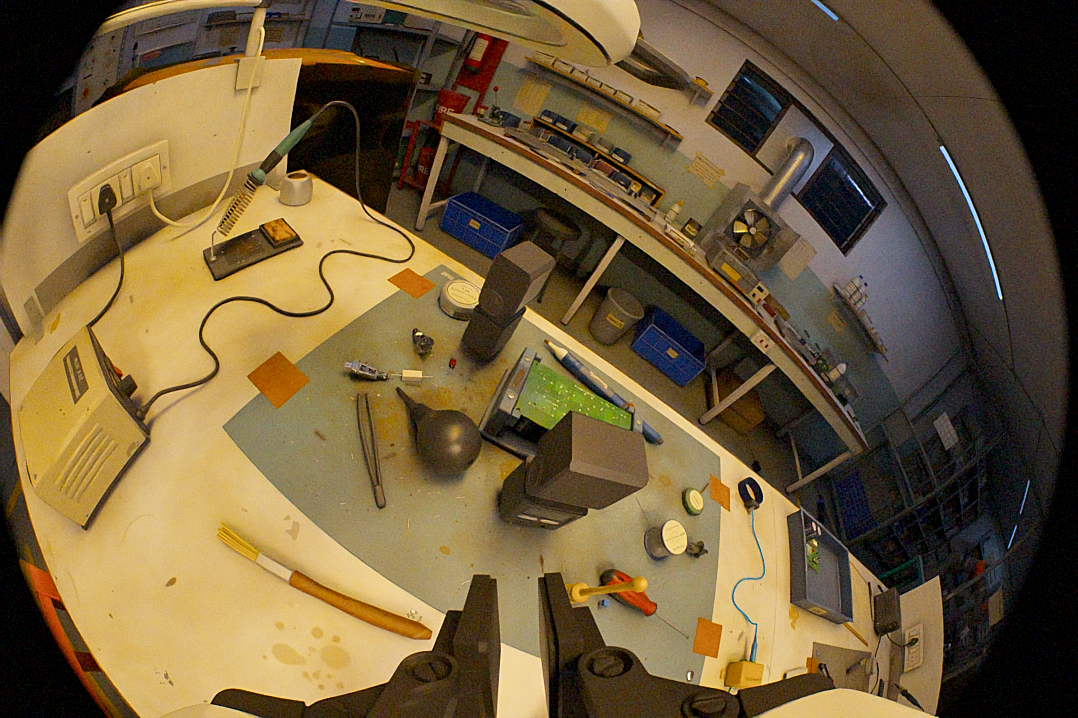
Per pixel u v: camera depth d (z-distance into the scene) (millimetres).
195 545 146
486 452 335
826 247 1533
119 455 118
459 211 1959
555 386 360
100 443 94
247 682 101
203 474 184
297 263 376
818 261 1616
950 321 1071
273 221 376
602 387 454
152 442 163
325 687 134
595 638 60
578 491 213
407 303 419
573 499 225
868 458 2079
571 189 1465
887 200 1079
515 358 442
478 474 315
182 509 155
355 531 229
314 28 1659
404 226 1949
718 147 1543
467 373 390
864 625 369
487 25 135
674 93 1446
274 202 430
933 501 1744
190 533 149
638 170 1857
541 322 522
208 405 218
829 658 284
